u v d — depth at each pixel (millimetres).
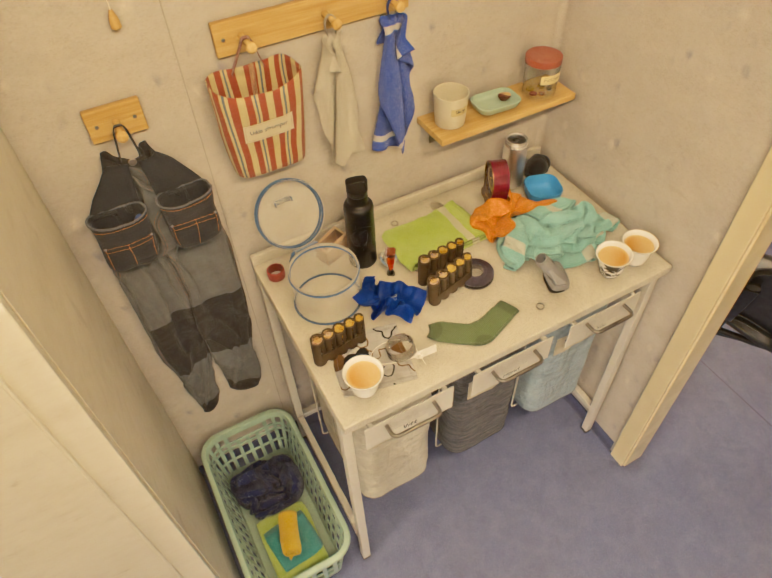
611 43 1468
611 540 1972
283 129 1296
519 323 1447
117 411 1068
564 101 1614
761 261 1900
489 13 1463
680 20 1276
